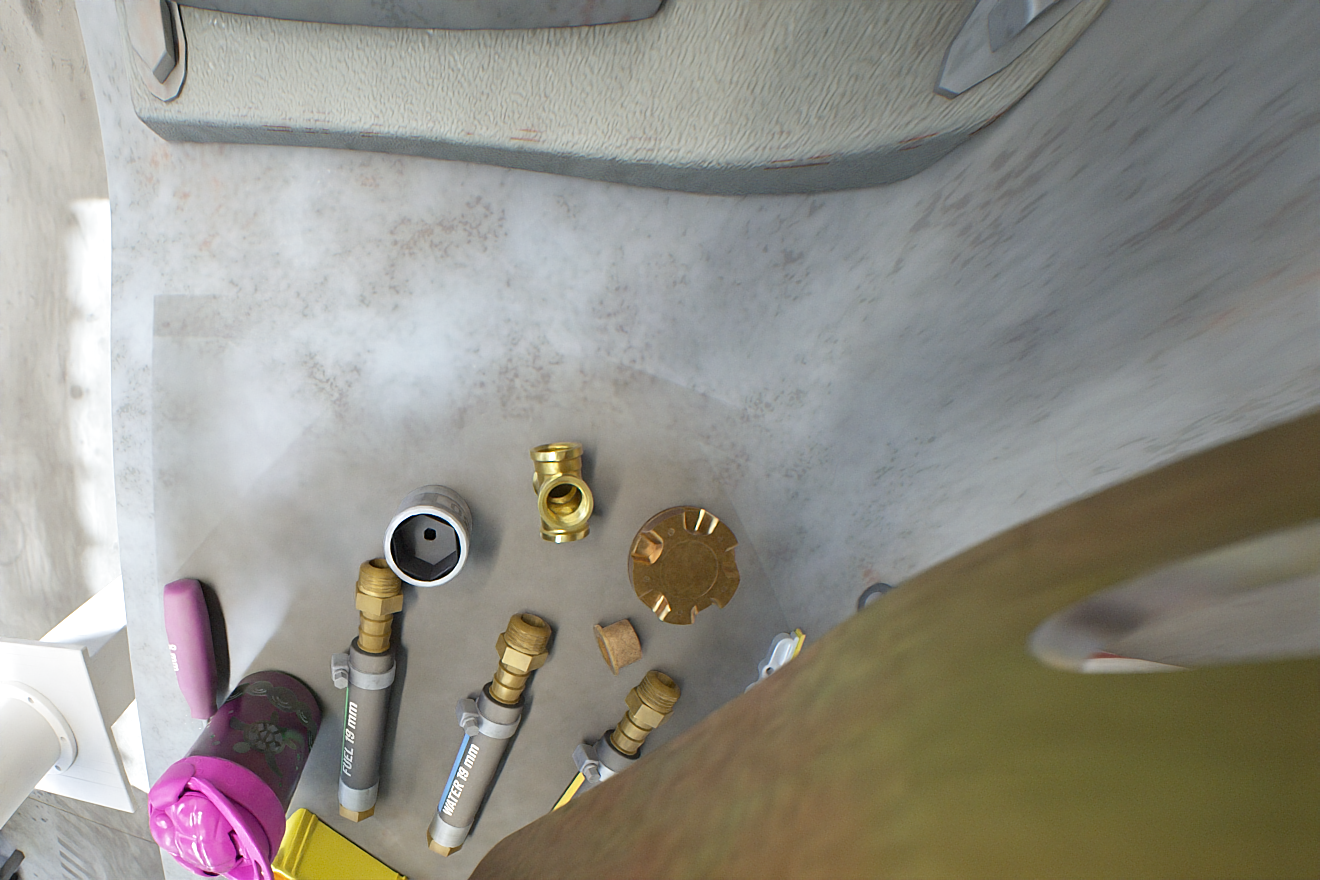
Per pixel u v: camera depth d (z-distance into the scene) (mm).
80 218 891
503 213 196
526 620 319
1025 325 181
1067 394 189
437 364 252
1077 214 169
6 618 1676
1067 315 179
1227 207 169
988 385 190
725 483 244
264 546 340
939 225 171
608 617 311
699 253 185
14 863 2625
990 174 166
